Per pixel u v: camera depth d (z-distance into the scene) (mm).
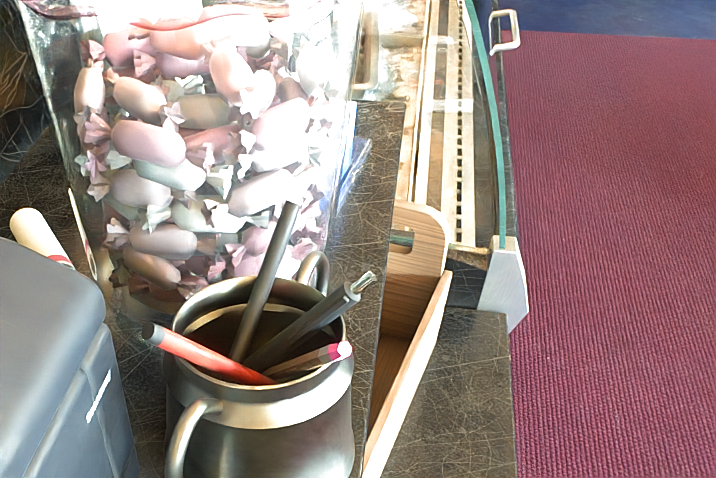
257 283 341
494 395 736
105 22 479
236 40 378
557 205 2003
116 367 316
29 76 613
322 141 374
